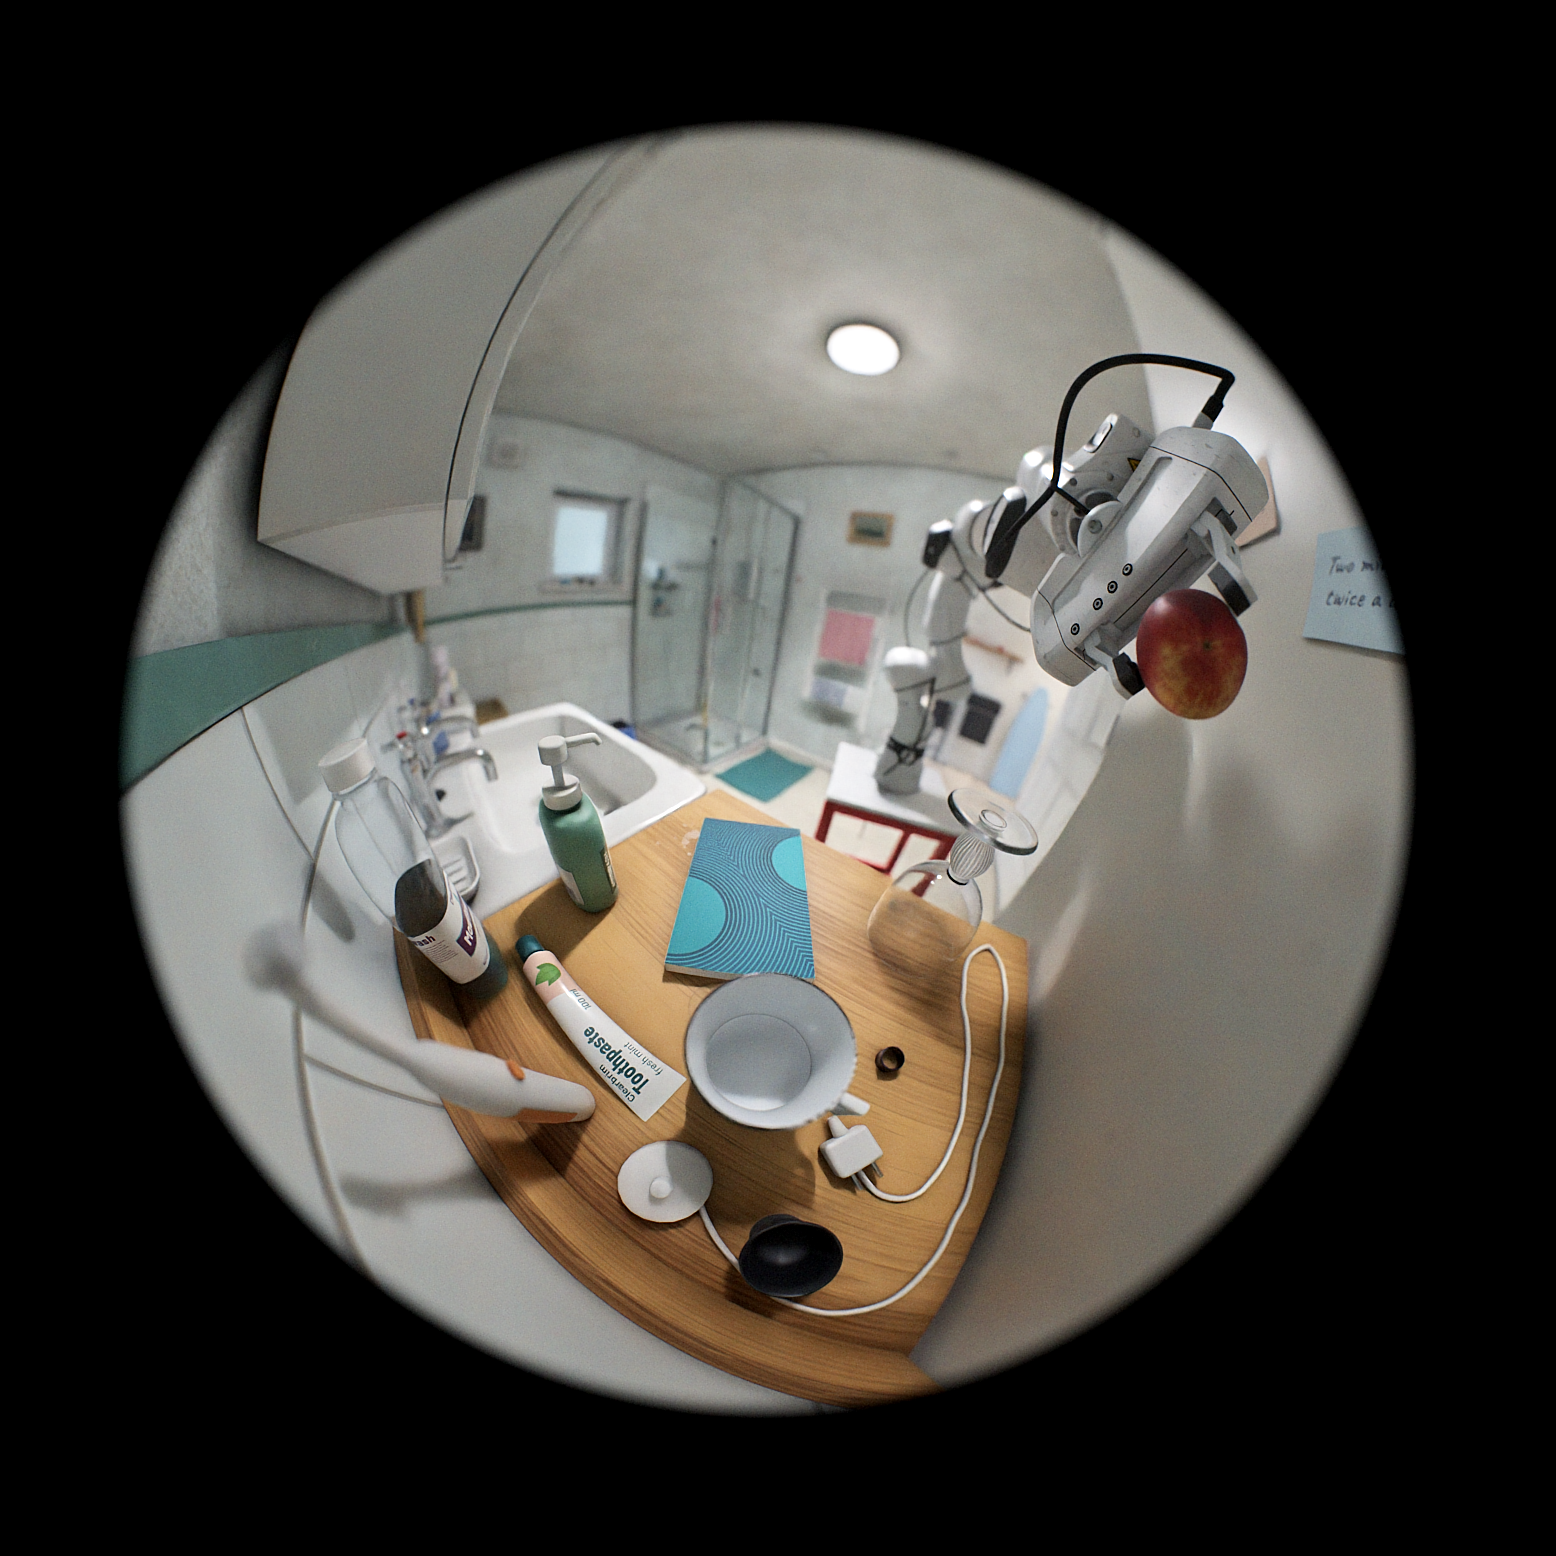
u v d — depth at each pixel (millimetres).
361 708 152
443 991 115
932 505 1299
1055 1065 103
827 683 2092
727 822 385
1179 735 112
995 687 2424
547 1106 63
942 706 2744
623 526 1649
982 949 252
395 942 98
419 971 99
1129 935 113
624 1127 97
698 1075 91
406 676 423
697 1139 101
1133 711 193
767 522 1573
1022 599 1963
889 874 1202
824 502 1657
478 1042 106
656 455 1416
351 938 52
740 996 139
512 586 1210
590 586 1607
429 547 130
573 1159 63
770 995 145
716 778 2088
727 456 1532
